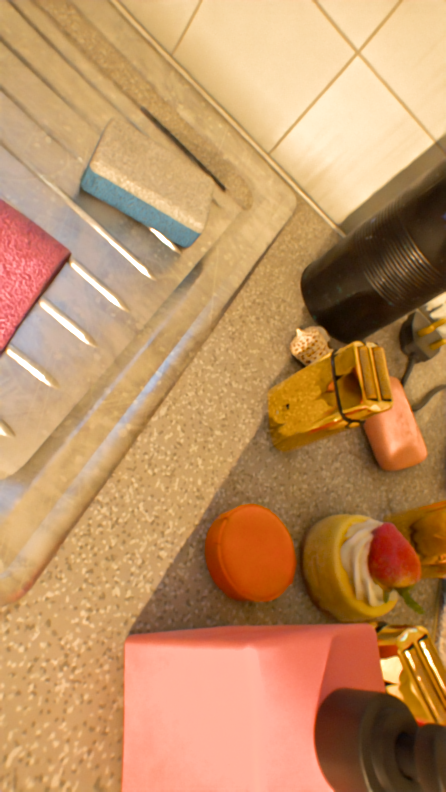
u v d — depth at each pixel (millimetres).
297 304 508
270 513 364
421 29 450
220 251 471
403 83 481
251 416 417
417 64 467
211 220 490
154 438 358
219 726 206
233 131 556
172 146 500
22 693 258
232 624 337
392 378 507
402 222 424
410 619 428
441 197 395
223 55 531
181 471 360
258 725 190
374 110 507
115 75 488
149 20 537
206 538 349
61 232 387
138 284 409
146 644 270
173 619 317
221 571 330
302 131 551
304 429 386
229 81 546
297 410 395
